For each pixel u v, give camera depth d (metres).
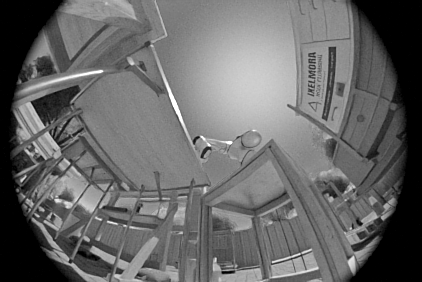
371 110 0.341
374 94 0.293
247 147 0.668
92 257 0.555
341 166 0.849
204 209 0.401
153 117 0.460
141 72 0.279
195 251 1.987
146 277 0.434
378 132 0.306
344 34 0.321
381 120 0.283
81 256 0.416
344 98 0.533
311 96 0.906
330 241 0.083
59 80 0.088
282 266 0.940
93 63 0.393
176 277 0.842
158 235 0.769
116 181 0.836
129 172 0.676
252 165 0.325
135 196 1.584
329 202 1.802
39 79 0.057
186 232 0.423
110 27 0.255
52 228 0.600
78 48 0.273
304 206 0.153
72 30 0.215
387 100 0.214
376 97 0.280
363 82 0.350
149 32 0.376
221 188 0.390
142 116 0.456
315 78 0.770
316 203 0.137
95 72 0.157
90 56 0.320
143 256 0.533
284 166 0.236
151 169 0.646
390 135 0.266
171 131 0.499
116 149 0.563
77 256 0.367
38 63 1.390
